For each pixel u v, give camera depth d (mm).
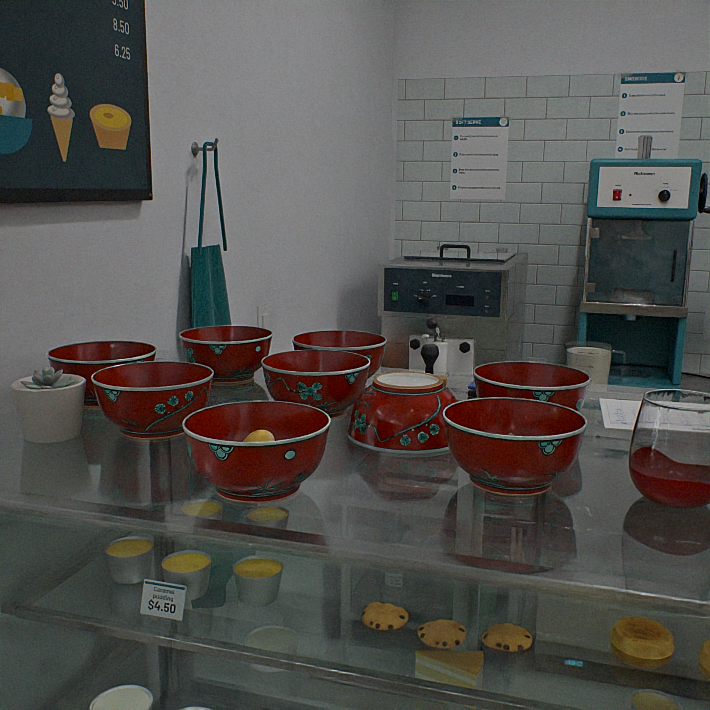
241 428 851
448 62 2946
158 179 1490
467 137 2972
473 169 2989
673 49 2725
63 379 962
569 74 2835
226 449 721
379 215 2973
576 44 2809
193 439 742
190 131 1591
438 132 3000
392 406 918
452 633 996
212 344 1179
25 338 1174
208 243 1698
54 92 1162
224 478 737
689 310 2868
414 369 2521
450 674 1220
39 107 1134
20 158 1105
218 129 1704
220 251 1685
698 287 2844
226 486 745
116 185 1326
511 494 787
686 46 2712
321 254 2388
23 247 1156
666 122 2769
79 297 1289
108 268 1359
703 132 2743
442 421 921
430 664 1238
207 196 1679
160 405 916
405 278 2448
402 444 909
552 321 3015
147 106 1398
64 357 1132
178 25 1519
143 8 1365
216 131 1696
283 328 2140
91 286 1317
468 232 3040
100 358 1171
